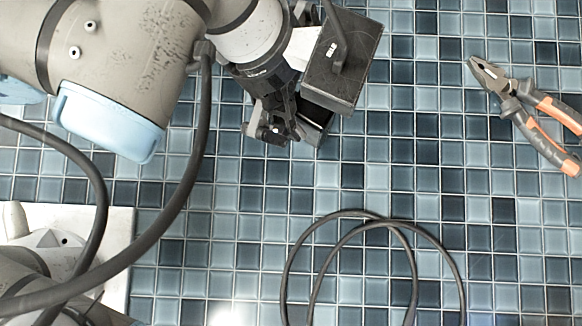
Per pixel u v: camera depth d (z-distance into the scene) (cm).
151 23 25.4
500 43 60.8
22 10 25.3
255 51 35.5
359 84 34.2
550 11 61.5
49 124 59.1
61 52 25.1
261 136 42.3
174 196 19.5
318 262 56.3
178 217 57.2
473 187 57.8
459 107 59.4
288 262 55.6
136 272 56.2
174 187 57.8
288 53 36.4
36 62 25.7
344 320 55.3
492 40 60.9
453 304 55.6
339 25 29.6
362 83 34.2
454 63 60.4
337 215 56.5
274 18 35.0
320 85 34.2
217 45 34.8
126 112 25.0
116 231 55.9
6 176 58.0
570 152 58.5
